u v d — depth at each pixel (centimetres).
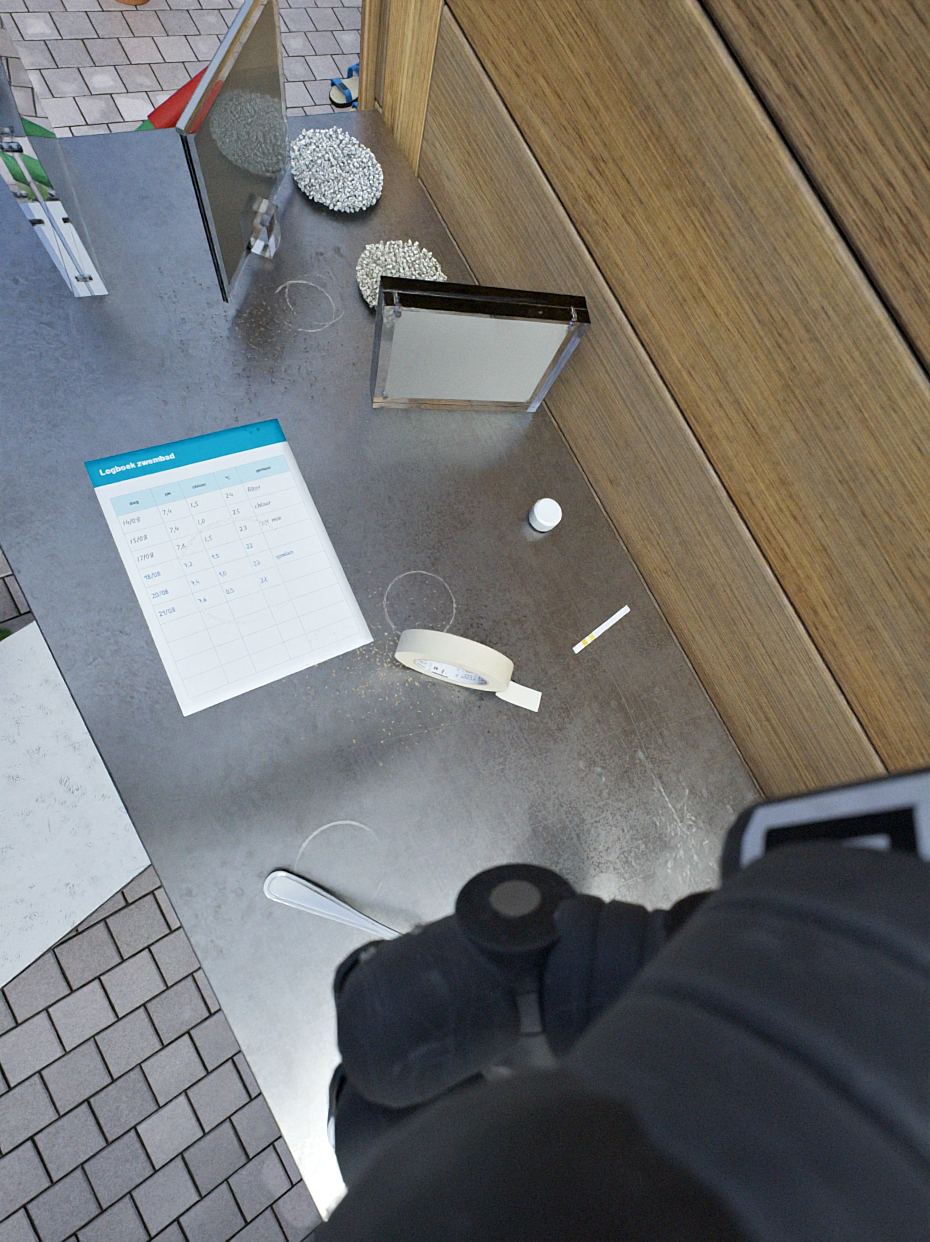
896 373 24.2
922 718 30.3
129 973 100.1
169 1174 95.5
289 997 32.3
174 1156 96.5
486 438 44.9
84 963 98.5
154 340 38.6
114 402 36.9
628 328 36.2
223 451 38.3
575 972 6.1
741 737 44.6
